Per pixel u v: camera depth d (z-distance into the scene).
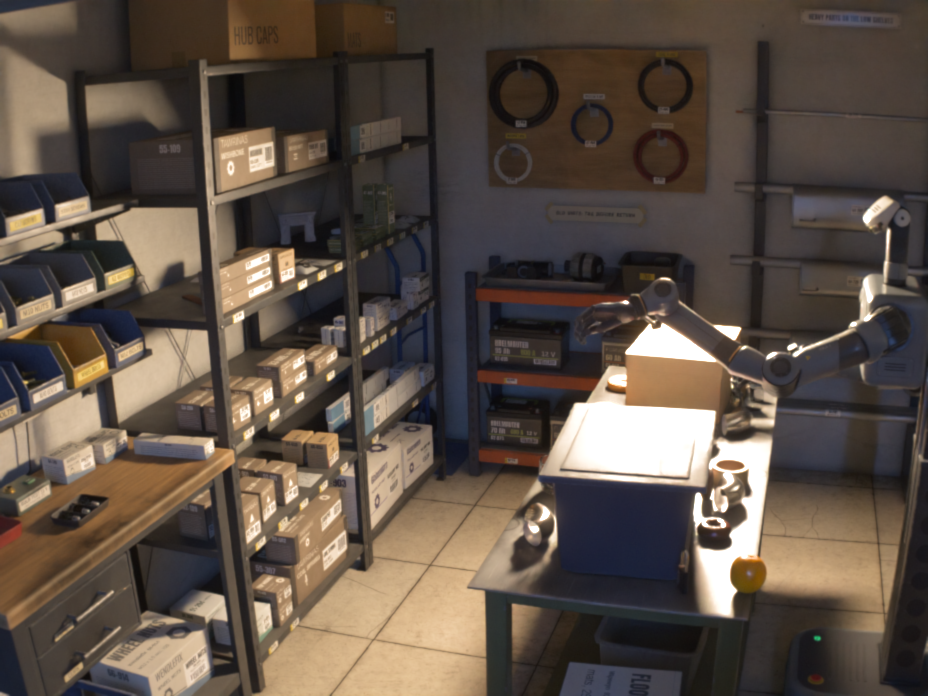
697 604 2.105
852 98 4.416
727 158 4.683
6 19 2.578
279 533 3.602
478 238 5.185
